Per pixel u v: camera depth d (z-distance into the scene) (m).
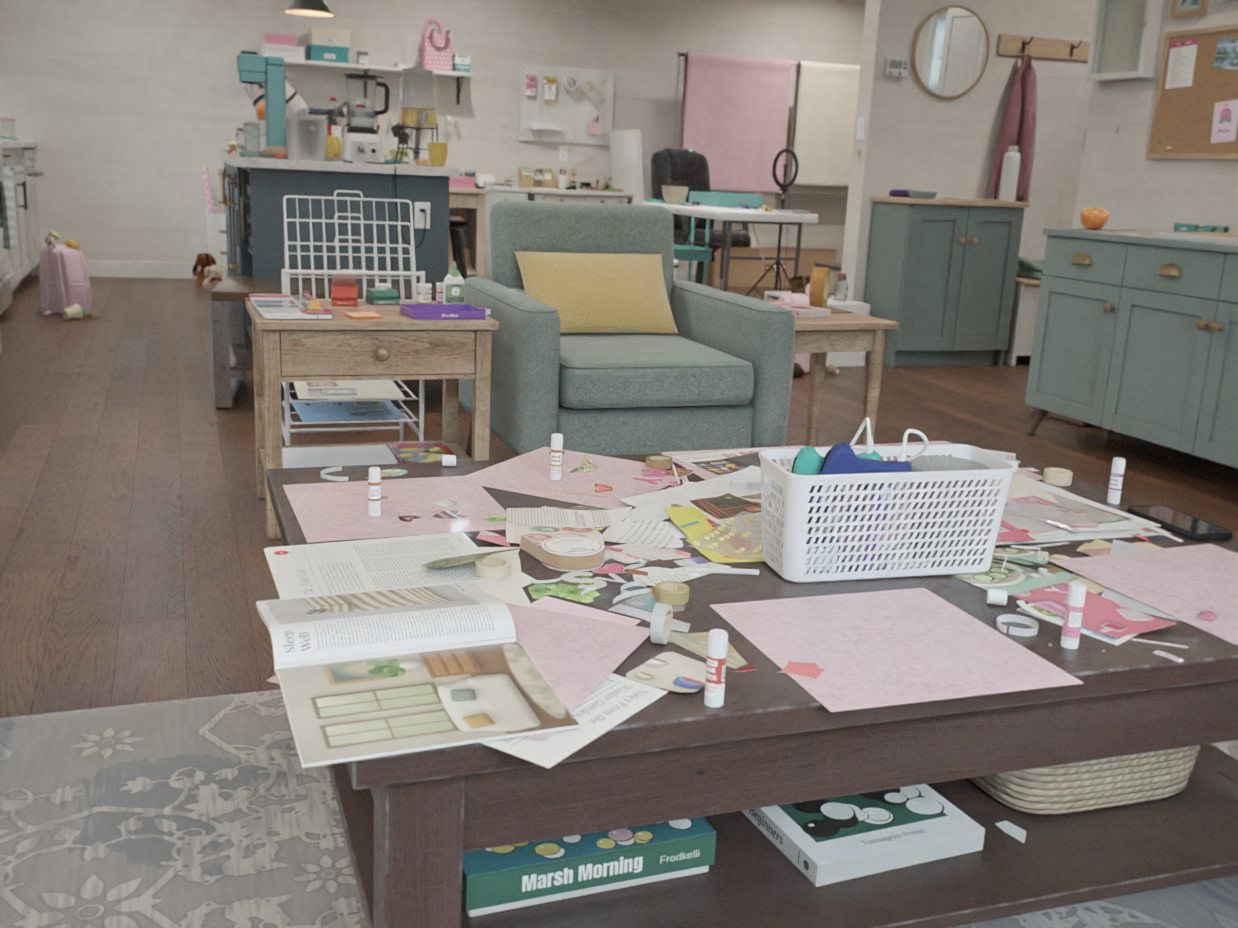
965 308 6.369
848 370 6.188
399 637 1.295
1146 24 4.662
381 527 1.740
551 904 1.408
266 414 3.016
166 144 8.682
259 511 3.336
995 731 1.379
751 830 1.584
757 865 1.505
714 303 3.730
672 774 1.247
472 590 1.460
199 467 3.760
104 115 8.510
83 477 3.591
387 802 1.139
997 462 1.665
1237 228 4.381
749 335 3.499
